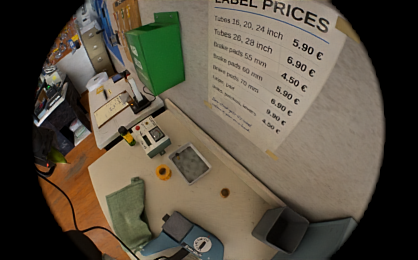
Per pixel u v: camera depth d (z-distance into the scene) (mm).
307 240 205
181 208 370
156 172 411
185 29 243
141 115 594
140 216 341
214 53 231
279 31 122
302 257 163
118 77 798
